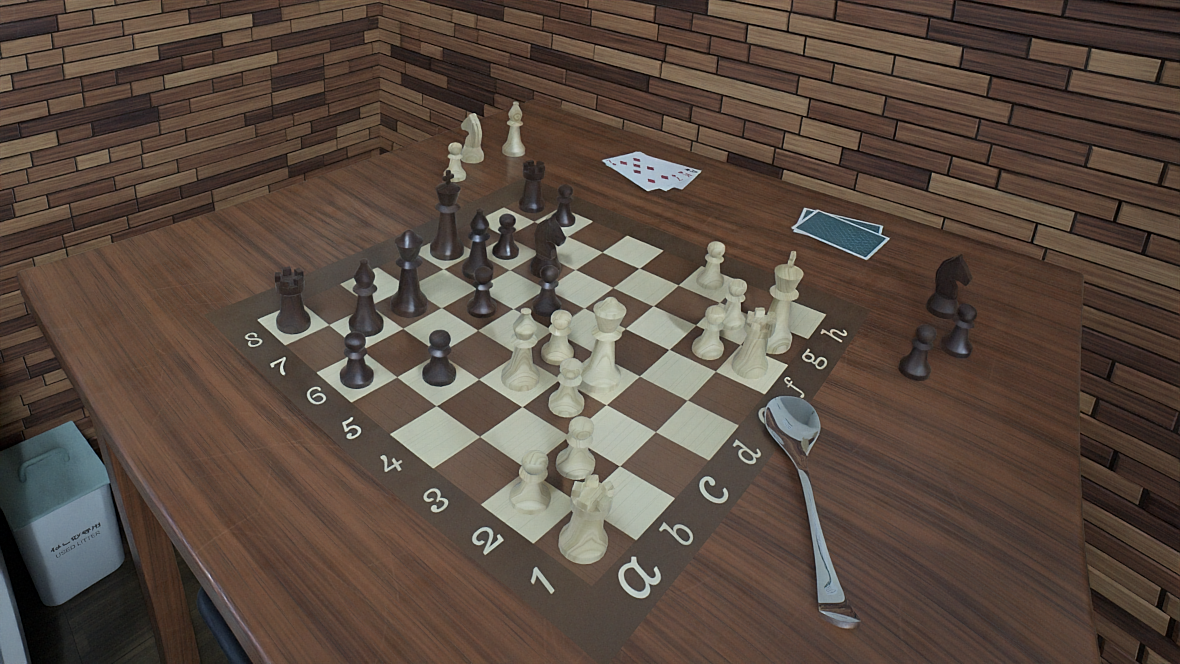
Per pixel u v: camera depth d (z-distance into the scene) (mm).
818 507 362
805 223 695
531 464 377
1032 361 458
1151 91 515
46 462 926
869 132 723
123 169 1054
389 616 314
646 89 942
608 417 459
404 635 304
